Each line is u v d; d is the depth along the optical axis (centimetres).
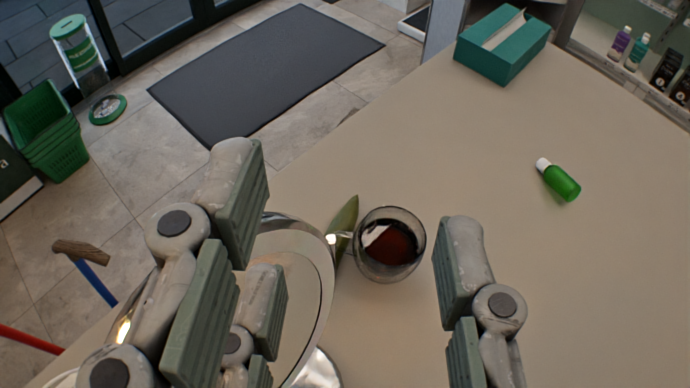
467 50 75.0
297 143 184.2
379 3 258.5
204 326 7.0
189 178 172.0
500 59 70.8
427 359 46.2
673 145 68.5
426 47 188.3
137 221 158.9
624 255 54.1
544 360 45.6
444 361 46.0
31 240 150.8
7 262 143.7
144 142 183.9
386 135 66.4
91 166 175.2
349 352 46.6
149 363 6.0
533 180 61.9
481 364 8.7
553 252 54.5
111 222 158.1
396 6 253.1
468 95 72.8
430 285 51.7
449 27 153.5
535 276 52.4
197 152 180.5
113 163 176.4
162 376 6.9
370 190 60.1
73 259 63.1
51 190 166.7
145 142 183.9
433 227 56.7
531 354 46.2
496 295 9.9
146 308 6.9
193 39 233.1
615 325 47.8
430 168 62.7
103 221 158.2
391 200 59.1
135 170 174.1
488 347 9.0
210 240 8.0
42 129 175.7
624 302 49.7
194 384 6.4
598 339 46.8
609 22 186.9
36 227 154.7
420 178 61.5
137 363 5.8
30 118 167.8
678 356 44.5
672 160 66.0
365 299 50.5
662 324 47.4
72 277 142.5
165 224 8.1
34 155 145.5
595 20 188.5
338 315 49.3
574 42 173.8
